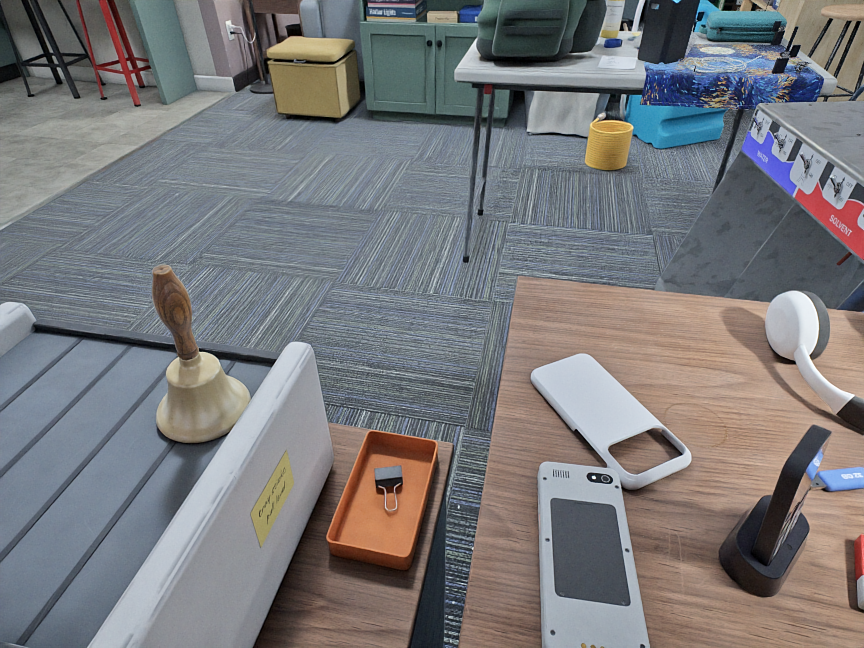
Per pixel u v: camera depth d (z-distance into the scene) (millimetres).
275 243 2309
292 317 1905
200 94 3981
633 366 621
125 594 351
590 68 1628
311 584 552
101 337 595
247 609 472
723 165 2106
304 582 553
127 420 506
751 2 4155
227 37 3861
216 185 2768
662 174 2803
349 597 541
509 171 2867
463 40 3106
